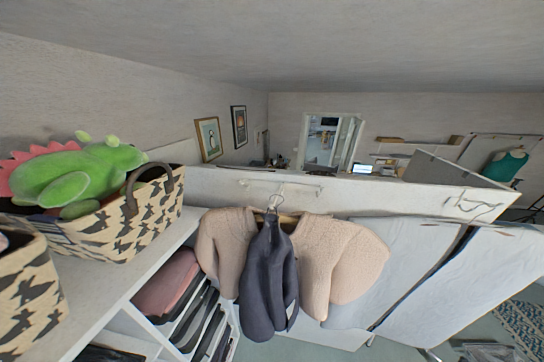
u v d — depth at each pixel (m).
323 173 1.089
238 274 0.668
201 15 0.372
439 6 0.329
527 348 1.504
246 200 0.728
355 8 0.339
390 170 3.337
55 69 0.578
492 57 0.682
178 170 0.543
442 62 0.773
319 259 0.539
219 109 1.621
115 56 0.725
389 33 0.458
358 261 0.579
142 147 0.923
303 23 0.405
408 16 0.368
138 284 0.419
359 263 0.584
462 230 0.521
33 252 0.257
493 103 2.700
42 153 0.368
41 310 0.297
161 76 0.972
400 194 0.583
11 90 0.501
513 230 0.512
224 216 0.580
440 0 0.310
